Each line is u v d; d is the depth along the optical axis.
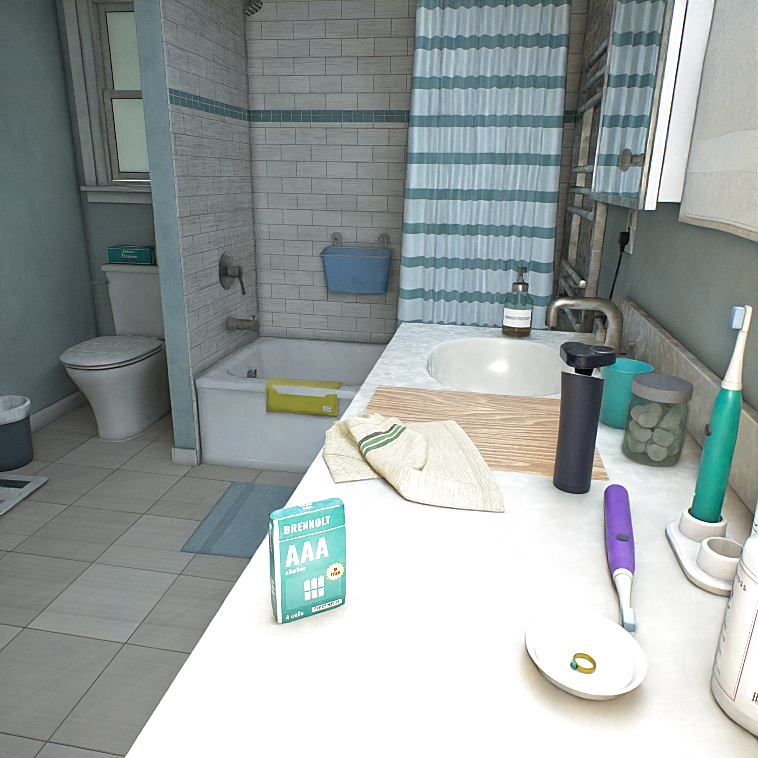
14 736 1.379
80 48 2.980
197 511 2.310
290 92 2.865
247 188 2.968
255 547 2.083
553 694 0.457
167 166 2.286
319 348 3.150
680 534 0.645
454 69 2.028
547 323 1.229
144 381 2.888
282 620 0.521
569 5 1.904
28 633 1.686
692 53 0.847
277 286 3.164
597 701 0.451
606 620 0.502
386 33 2.717
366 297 3.097
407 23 2.690
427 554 0.623
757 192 0.602
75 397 3.273
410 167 2.125
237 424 2.605
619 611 0.546
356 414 0.985
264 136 2.947
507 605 0.551
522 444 0.880
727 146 0.686
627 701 0.452
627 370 0.981
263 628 0.517
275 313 3.211
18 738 1.375
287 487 2.486
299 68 2.826
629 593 0.549
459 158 2.110
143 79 2.205
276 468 2.626
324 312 3.161
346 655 0.490
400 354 1.321
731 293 0.865
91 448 2.816
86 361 2.634
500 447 0.869
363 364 3.120
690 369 0.950
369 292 2.992
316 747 0.411
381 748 0.411
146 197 3.140
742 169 0.637
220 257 2.724
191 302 2.485
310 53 2.798
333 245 3.023
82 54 2.992
